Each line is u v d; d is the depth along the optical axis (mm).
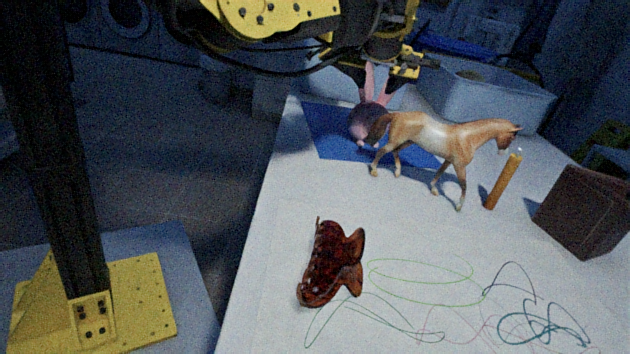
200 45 300
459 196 581
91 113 2296
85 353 551
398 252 426
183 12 281
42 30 362
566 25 2751
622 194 496
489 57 1606
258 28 264
